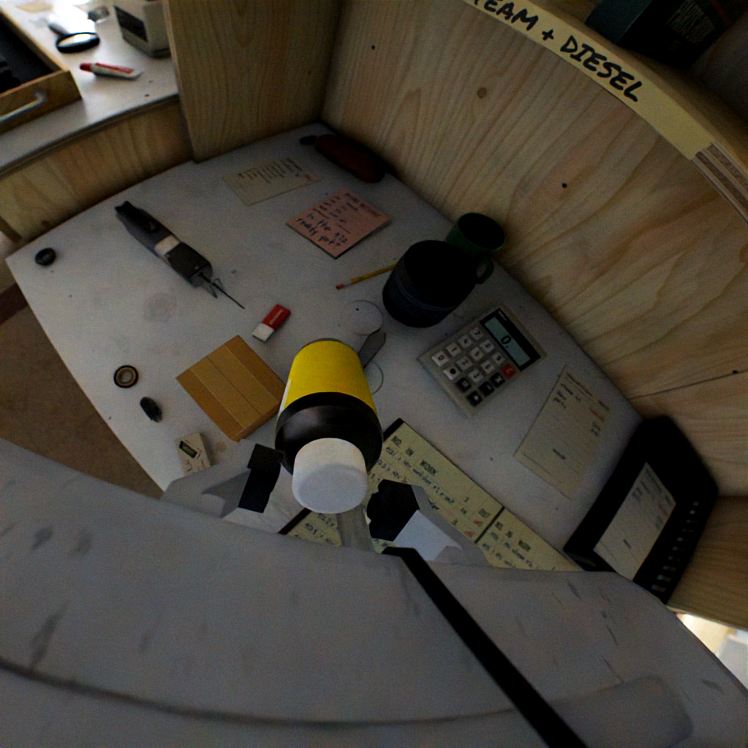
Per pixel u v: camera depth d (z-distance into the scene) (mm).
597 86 290
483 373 508
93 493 50
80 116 333
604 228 423
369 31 400
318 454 98
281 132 590
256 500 97
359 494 98
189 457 368
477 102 405
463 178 527
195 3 265
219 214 503
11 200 338
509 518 458
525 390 542
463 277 436
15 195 338
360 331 501
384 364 495
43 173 347
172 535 51
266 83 456
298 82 495
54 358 1003
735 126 157
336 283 515
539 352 521
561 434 534
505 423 515
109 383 390
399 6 342
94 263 427
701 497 547
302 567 57
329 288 510
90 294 414
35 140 306
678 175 302
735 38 167
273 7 329
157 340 423
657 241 378
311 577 55
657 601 75
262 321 456
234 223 505
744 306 337
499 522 452
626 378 573
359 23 396
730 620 337
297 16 363
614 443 561
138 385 400
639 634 63
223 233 495
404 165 587
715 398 449
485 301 576
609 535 495
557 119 354
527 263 568
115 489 54
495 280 597
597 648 56
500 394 528
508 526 453
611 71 115
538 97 346
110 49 389
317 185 568
